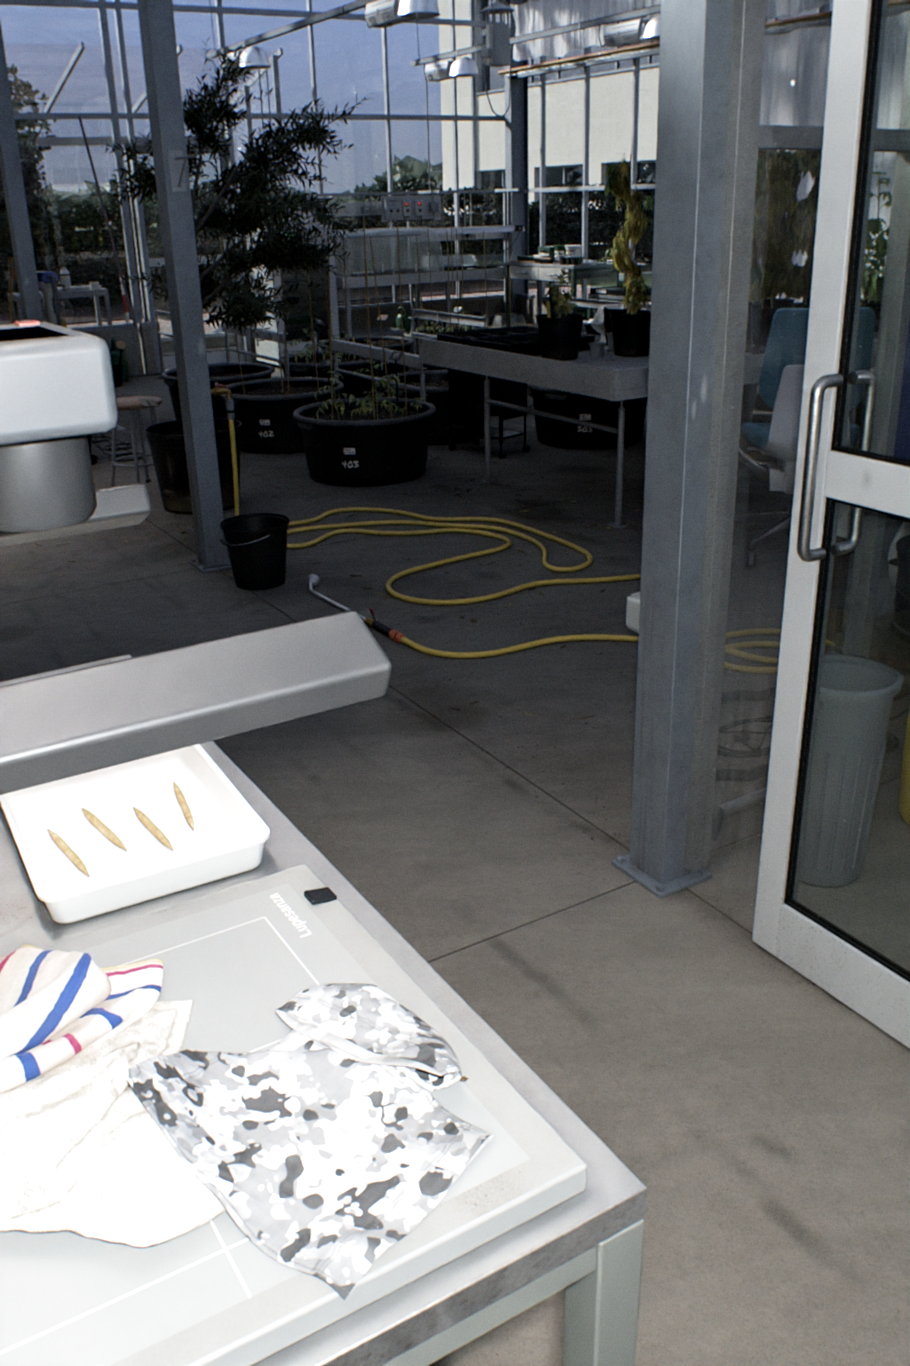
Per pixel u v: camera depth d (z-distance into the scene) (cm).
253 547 461.4
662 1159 187.4
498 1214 71.6
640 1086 203.2
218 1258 68.6
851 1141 189.5
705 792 254.0
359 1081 81.1
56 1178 68.5
